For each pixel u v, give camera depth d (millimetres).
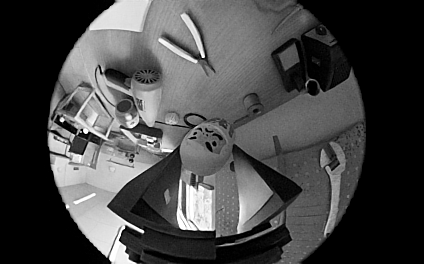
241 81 179
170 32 69
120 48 54
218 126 89
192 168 68
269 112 301
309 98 140
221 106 279
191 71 158
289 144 204
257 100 197
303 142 158
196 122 384
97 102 600
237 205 284
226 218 293
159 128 439
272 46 77
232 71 156
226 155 74
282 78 130
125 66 99
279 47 70
